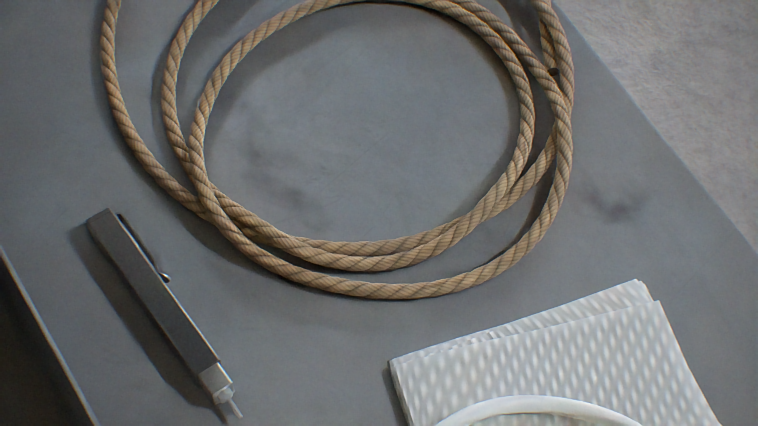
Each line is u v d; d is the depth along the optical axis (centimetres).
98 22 74.4
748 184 171.9
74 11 74.8
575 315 64.6
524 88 71.2
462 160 69.7
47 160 69.7
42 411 62.0
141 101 71.6
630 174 69.3
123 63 72.9
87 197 68.5
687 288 65.9
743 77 180.8
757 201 170.6
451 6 74.1
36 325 60.4
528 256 66.8
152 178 69.1
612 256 66.8
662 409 61.8
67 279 66.1
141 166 69.5
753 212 169.8
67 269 66.3
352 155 69.9
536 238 66.6
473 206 68.3
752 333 64.6
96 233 65.9
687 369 63.0
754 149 174.7
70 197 68.5
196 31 74.1
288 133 70.6
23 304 61.4
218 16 74.7
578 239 67.3
